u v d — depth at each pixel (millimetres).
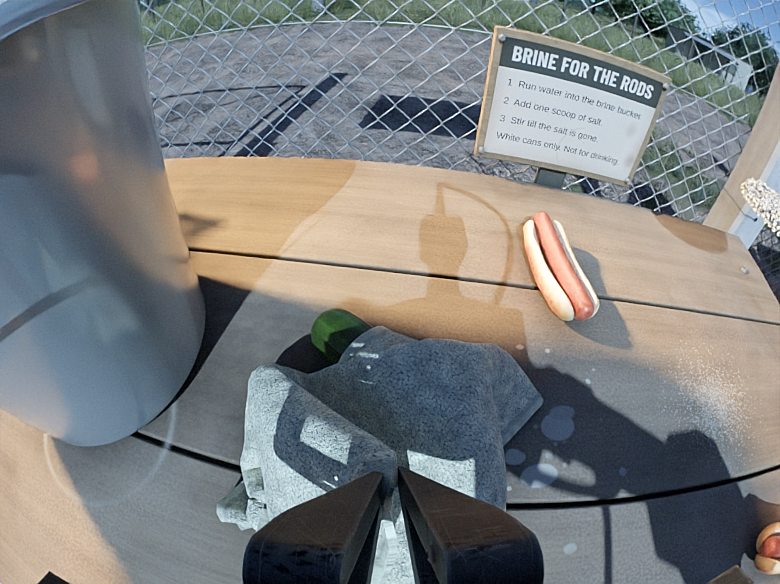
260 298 313
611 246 381
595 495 205
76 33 79
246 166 464
